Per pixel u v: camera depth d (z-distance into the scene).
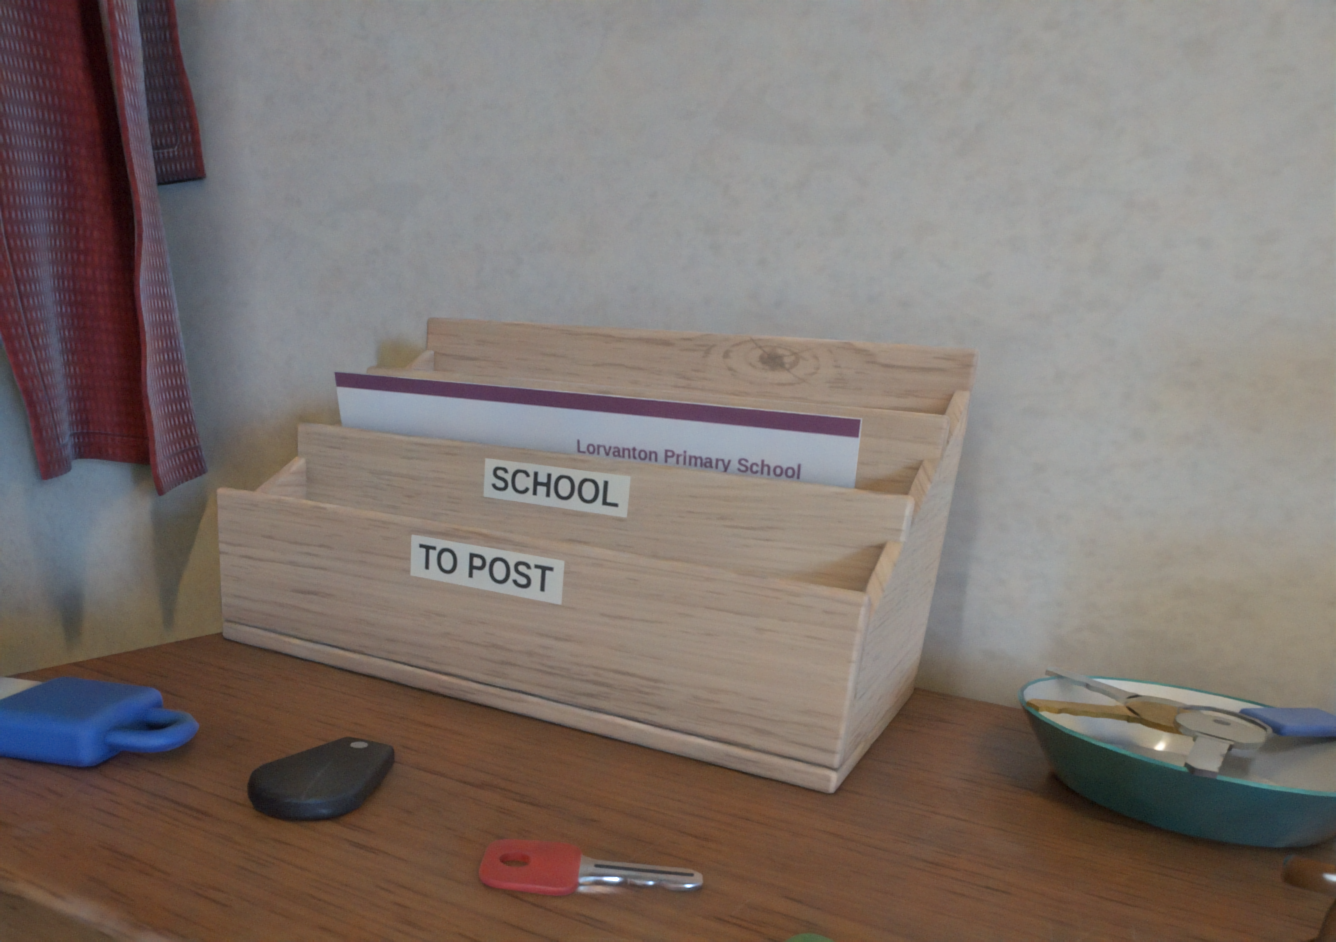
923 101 0.362
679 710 0.288
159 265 0.515
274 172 0.506
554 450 0.339
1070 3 0.335
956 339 0.378
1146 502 0.362
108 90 0.524
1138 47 0.330
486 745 0.287
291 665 0.348
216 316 0.550
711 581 0.273
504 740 0.293
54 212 0.526
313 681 0.332
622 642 0.291
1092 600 0.379
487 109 0.443
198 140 0.517
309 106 0.486
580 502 0.332
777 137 0.389
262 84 0.496
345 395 0.371
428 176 0.466
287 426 0.546
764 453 0.303
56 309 0.542
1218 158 0.327
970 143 0.359
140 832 0.214
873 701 0.298
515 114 0.437
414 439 0.358
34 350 0.513
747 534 0.308
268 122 0.500
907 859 0.237
